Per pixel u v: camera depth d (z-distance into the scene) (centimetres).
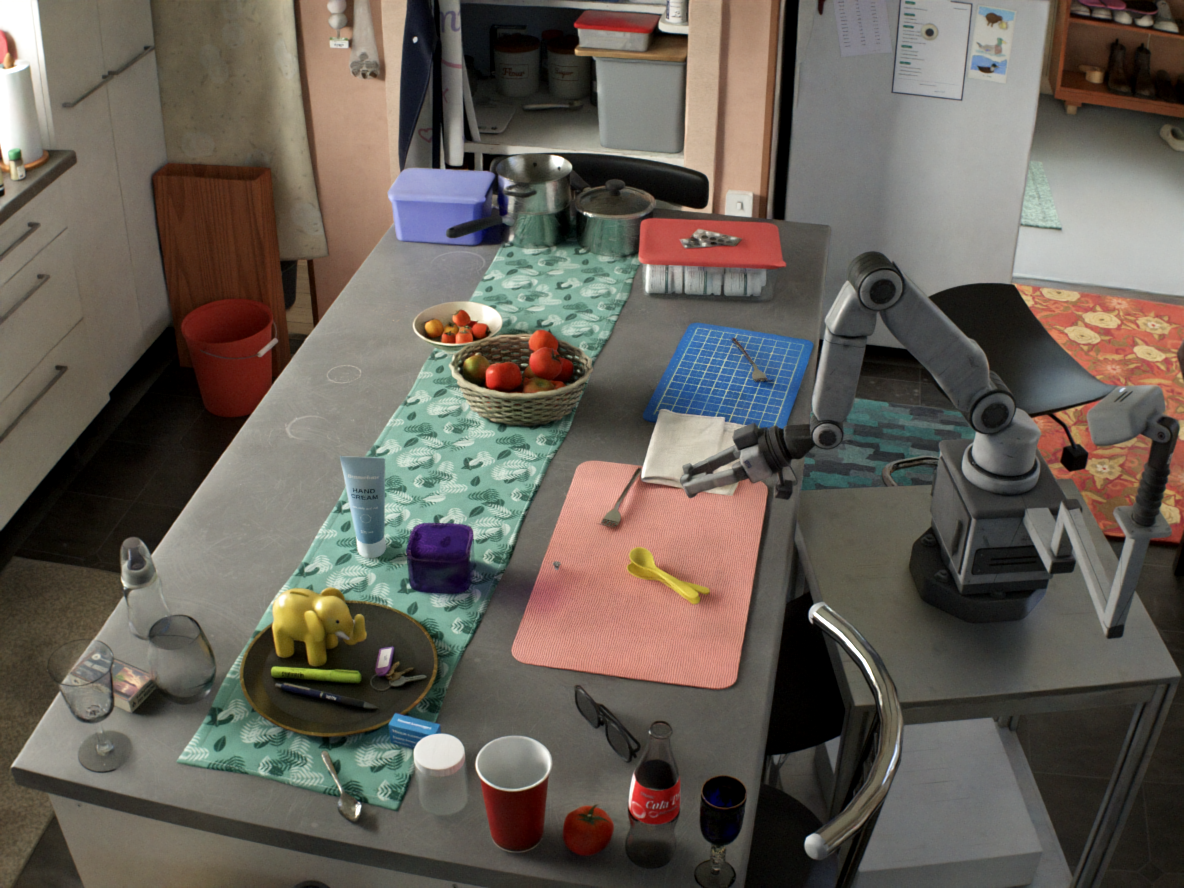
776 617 196.4
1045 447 395.4
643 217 288.0
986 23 370.7
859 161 401.7
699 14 352.0
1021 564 212.9
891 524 239.8
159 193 398.4
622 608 197.5
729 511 216.8
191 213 400.1
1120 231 525.5
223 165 400.8
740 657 189.5
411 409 241.1
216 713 178.7
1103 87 632.7
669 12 372.3
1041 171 572.2
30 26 323.4
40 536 357.7
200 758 171.8
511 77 429.6
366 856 161.9
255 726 177.0
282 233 411.2
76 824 176.8
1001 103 382.7
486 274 283.8
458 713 180.1
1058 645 213.1
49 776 167.8
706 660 188.6
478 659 188.8
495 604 198.5
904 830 246.3
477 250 293.2
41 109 336.3
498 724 178.5
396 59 374.9
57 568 345.6
